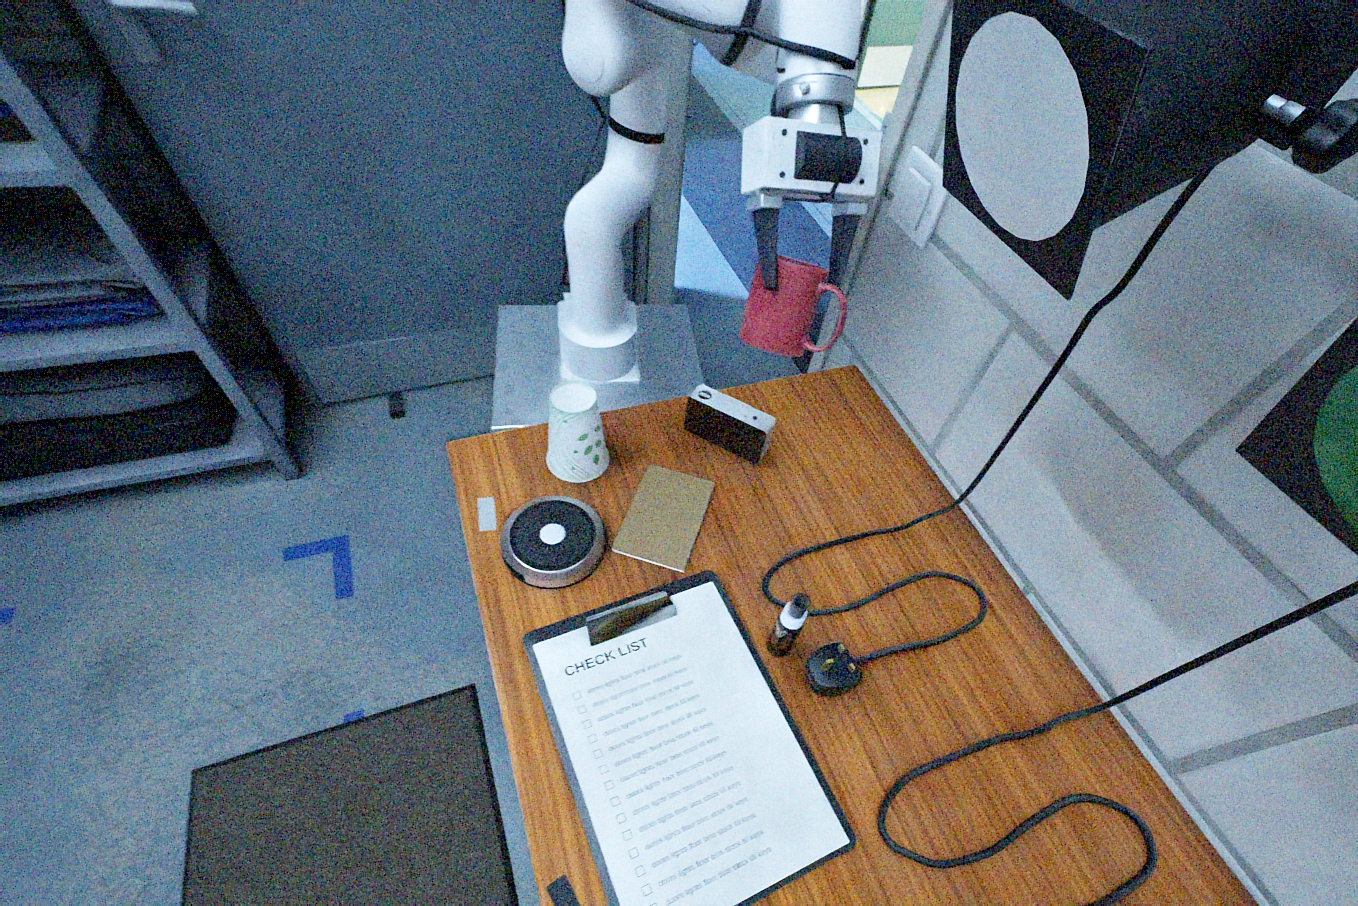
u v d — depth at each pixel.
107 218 1.182
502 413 0.957
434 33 1.348
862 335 0.952
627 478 0.792
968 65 0.365
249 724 1.424
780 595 0.716
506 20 1.374
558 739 0.597
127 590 1.578
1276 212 0.458
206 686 1.462
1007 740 0.644
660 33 0.710
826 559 0.751
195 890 1.238
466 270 1.791
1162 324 0.544
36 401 1.446
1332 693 0.496
